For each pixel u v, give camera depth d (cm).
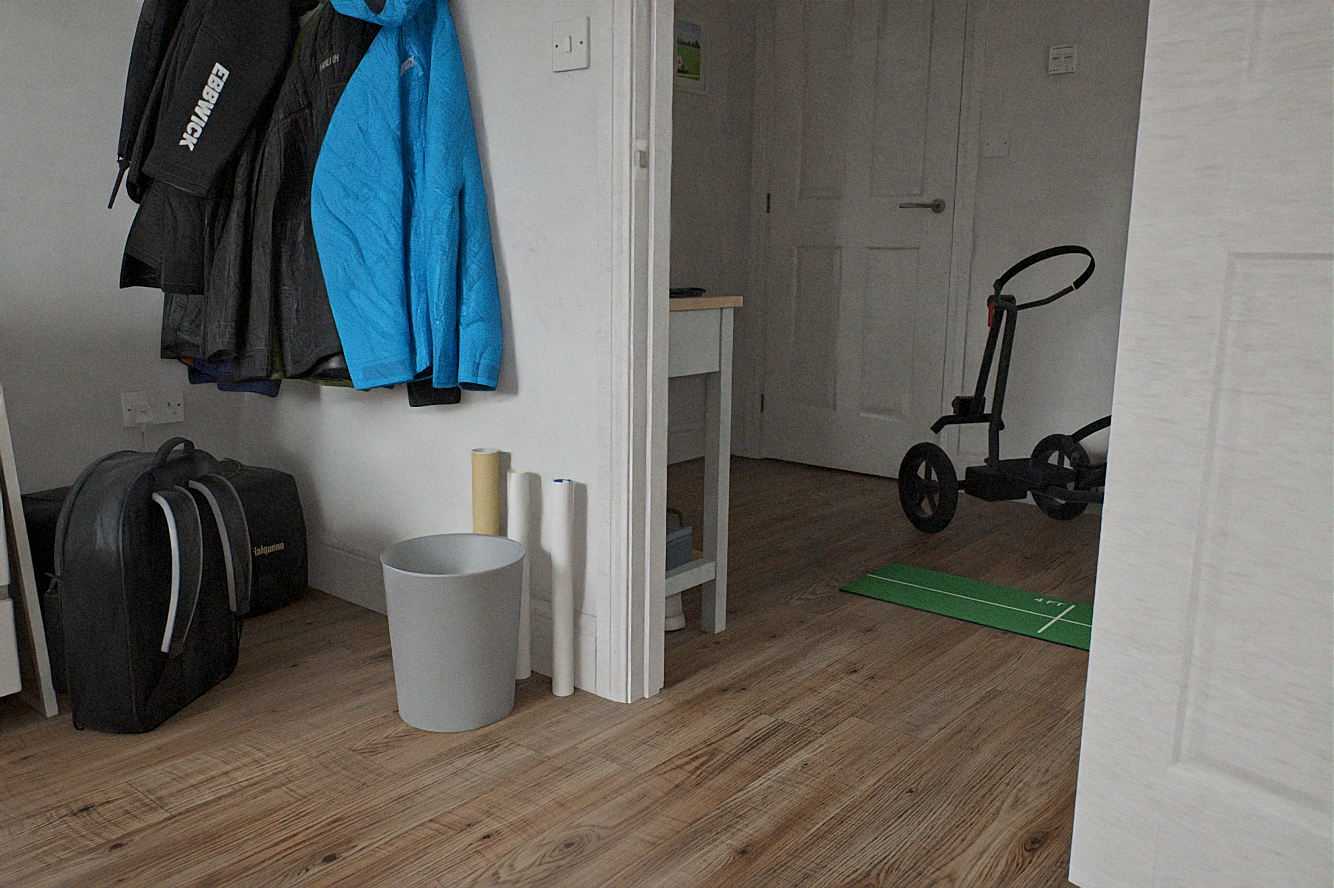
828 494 367.8
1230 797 123.3
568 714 193.3
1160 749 129.9
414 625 181.2
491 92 200.2
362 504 245.9
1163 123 122.1
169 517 179.1
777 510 344.6
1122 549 131.5
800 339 408.9
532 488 207.7
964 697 202.9
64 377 238.7
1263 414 116.3
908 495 325.3
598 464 193.2
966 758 178.7
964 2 350.6
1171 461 125.2
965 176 356.9
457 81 196.9
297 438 260.0
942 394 374.6
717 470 227.5
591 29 182.3
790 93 397.0
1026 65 340.4
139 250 214.0
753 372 423.0
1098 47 325.9
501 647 186.6
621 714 193.6
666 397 195.1
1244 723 121.3
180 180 200.6
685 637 232.0
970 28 349.2
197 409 263.9
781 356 415.3
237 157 206.3
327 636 229.8
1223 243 117.9
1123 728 133.8
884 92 373.1
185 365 260.1
